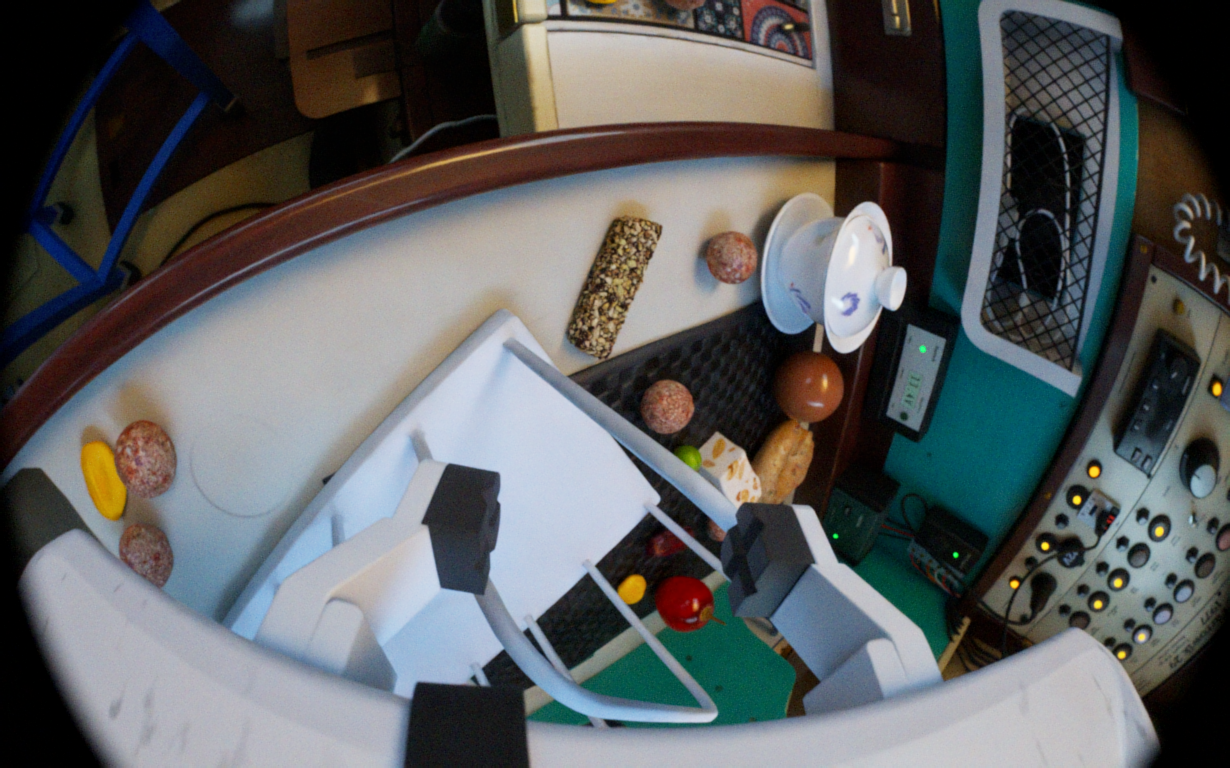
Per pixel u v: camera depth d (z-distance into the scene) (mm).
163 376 104
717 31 218
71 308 231
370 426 177
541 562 252
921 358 341
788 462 408
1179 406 120
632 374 257
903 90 250
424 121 370
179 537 124
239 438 136
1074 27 80
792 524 75
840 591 62
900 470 438
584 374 236
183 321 104
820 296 246
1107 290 177
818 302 252
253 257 95
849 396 390
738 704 370
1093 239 153
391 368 173
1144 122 83
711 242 243
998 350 260
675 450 310
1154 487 159
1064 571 259
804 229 258
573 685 89
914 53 220
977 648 356
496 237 177
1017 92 170
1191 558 108
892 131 282
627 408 267
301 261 130
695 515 375
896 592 441
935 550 388
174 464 106
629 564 346
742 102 259
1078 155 135
